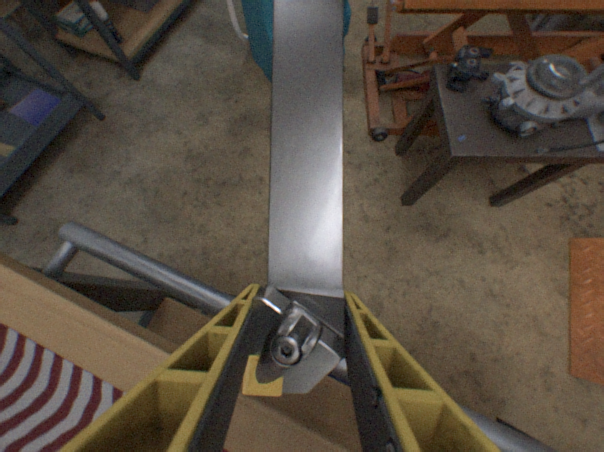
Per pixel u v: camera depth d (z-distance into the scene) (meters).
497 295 0.966
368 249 1.027
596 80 0.713
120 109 1.265
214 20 1.468
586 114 0.661
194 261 1.017
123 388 0.145
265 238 1.045
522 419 0.839
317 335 0.066
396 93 1.254
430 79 0.807
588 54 0.832
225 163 1.161
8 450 0.136
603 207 1.079
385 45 1.239
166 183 1.130
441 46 1.313
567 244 1.028
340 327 0.073
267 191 1.114
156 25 1.293
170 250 1.032
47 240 1.049
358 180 1.128
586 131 0.701
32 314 0.159
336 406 0.346
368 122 1.190
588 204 1.083
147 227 1.064
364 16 1.469
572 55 0.837
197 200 1.102
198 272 1.002
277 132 0.080
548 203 1.086
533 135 0.698
